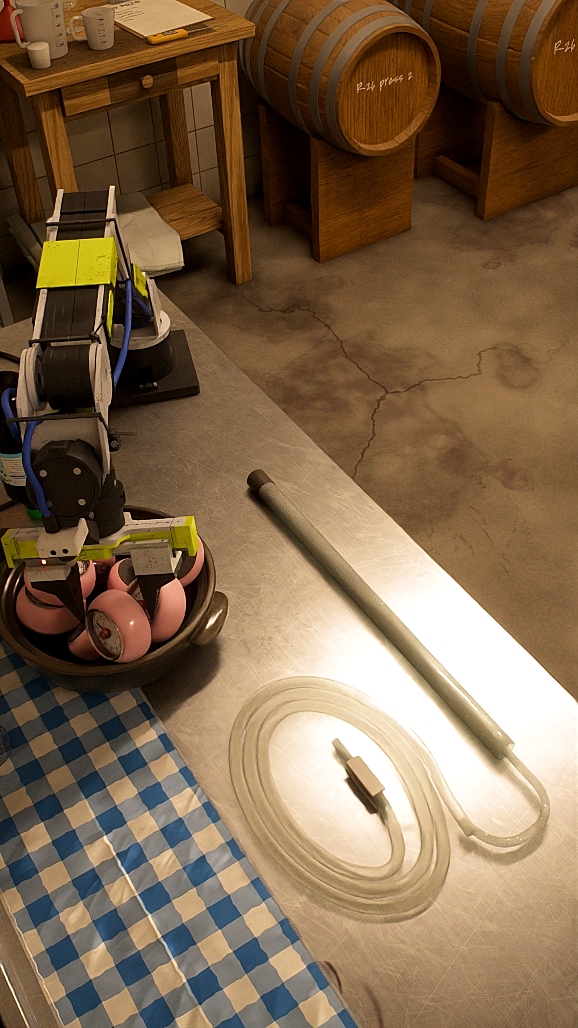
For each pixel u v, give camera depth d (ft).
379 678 3.445
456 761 3.207
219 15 8.693
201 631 3.391
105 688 3.318
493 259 10.573
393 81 9.380
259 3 9.818
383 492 8.122
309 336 9.684
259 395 4.567
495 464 8.316
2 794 3.170
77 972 2.768
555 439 8.513
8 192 10.041
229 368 4.718
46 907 2.904
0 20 8.387
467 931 2.819
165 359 4.550
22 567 3.588
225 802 3.131
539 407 8.820
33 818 3.108
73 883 2.954
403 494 8.098
